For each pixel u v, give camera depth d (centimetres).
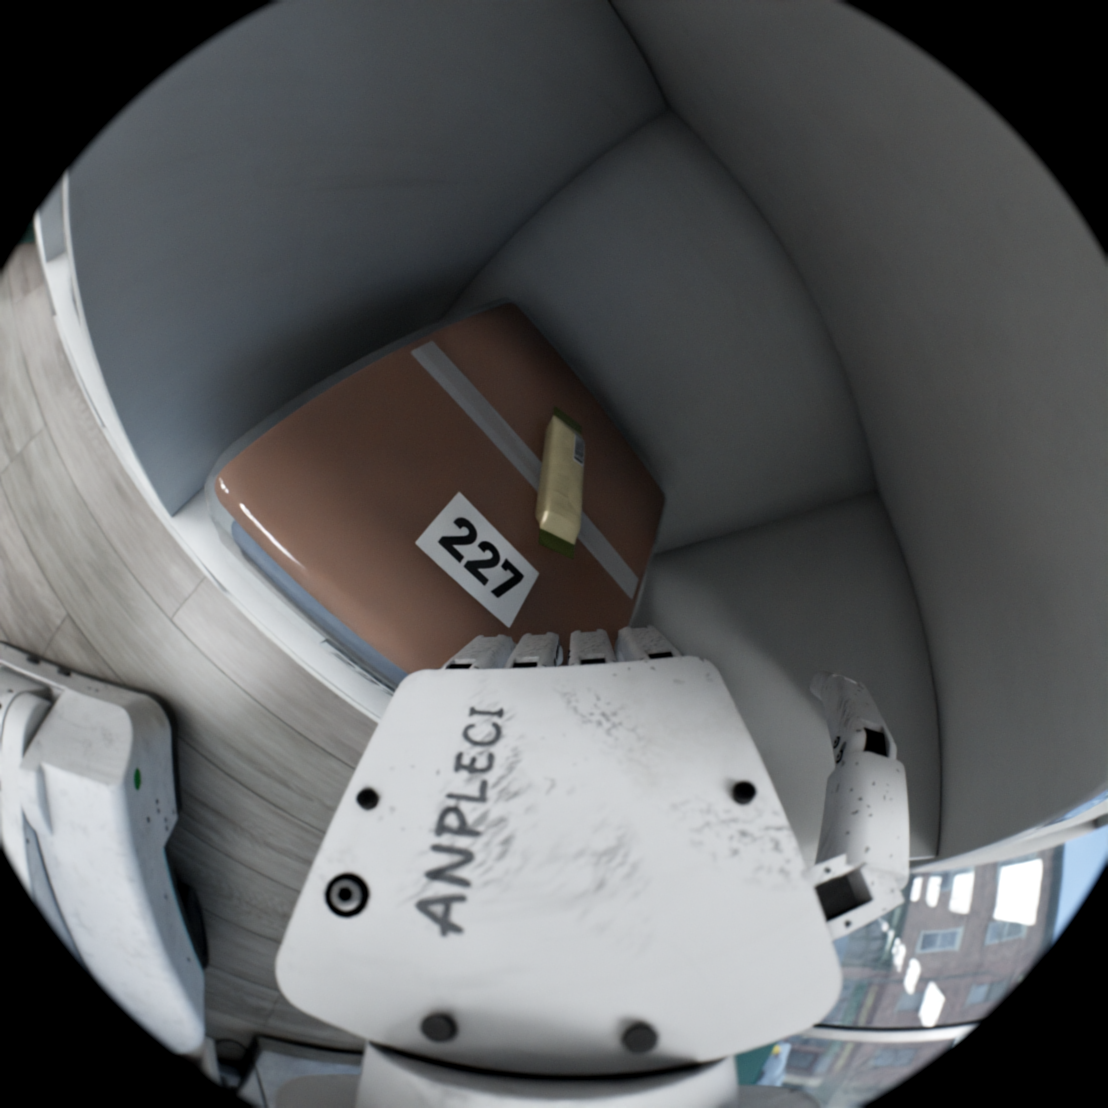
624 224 24.3
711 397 34.2
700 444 38.8
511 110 9.6
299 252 11.3
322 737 61.4
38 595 19.0
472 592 20.1
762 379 30.3
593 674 8.2
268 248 9.3
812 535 34.9
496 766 6.0
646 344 32.9
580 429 29.7
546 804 5.2
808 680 24.9
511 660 10.7
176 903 15.5
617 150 18.5
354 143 6.9
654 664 8.3
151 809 19.7
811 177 6.6
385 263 18.6
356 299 20.2
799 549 35.1
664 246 24.7
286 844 46.8
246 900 34.0
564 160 17.8
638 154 18.3
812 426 31.0
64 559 25.5
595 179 21.4
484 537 21.6
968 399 5.5
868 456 29.6
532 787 5.5
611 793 5.3
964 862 17.0
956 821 7.4
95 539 32.2
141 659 37.2
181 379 10.9
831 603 27.9
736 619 35.2
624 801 5.1
